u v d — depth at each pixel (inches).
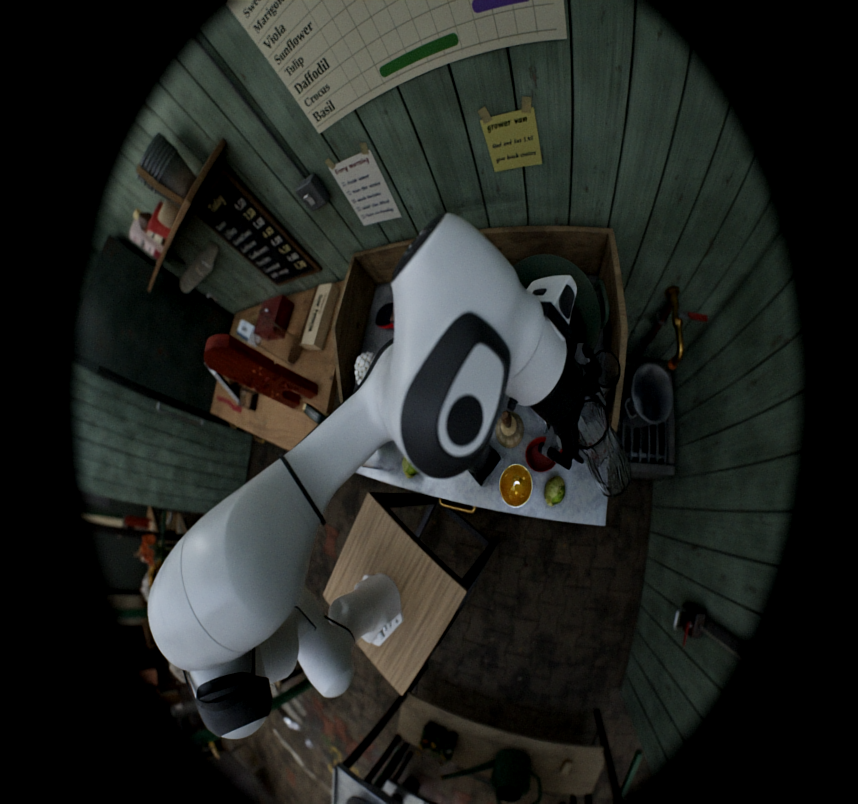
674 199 15.44
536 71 12.21
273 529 6.85
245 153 19.52
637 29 6.88
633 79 9.72
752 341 16.06
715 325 23.94
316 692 59.40
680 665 19.42
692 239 17.50
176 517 128.70
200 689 4.85
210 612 4.61
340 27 10.68
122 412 43.11
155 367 39.66
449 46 11.97
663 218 17.66
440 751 32.87
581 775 24.04
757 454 14.65
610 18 7.23
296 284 44.38
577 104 13.20
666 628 26.33
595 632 41.12
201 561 4.93
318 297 39.48
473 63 12.86
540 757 28.64
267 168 21.79
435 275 7.17
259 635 5.55
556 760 27.27
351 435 10.83
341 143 19.87
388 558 30.63
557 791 24.35
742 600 12.30
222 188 22.60
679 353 23.15
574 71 11.25
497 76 13.33
